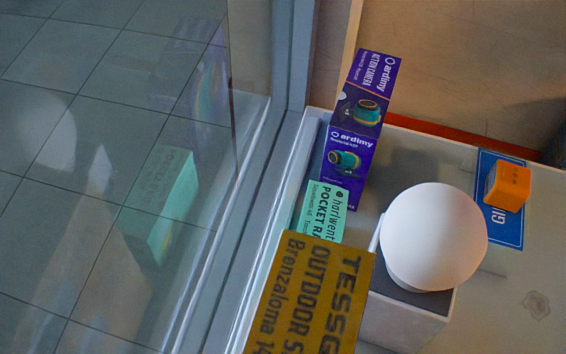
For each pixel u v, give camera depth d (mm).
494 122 1571
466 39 1341
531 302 837
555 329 808
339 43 982
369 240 899
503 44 1313
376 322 706
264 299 462
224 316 847
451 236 526
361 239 900
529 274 867
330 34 970
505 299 840
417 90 1561
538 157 1633
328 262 485
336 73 1054
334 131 763
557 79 1345
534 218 932
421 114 1644
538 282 858
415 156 1005
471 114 1574
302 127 1038
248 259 907
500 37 1297
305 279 474
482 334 805
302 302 462
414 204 553
